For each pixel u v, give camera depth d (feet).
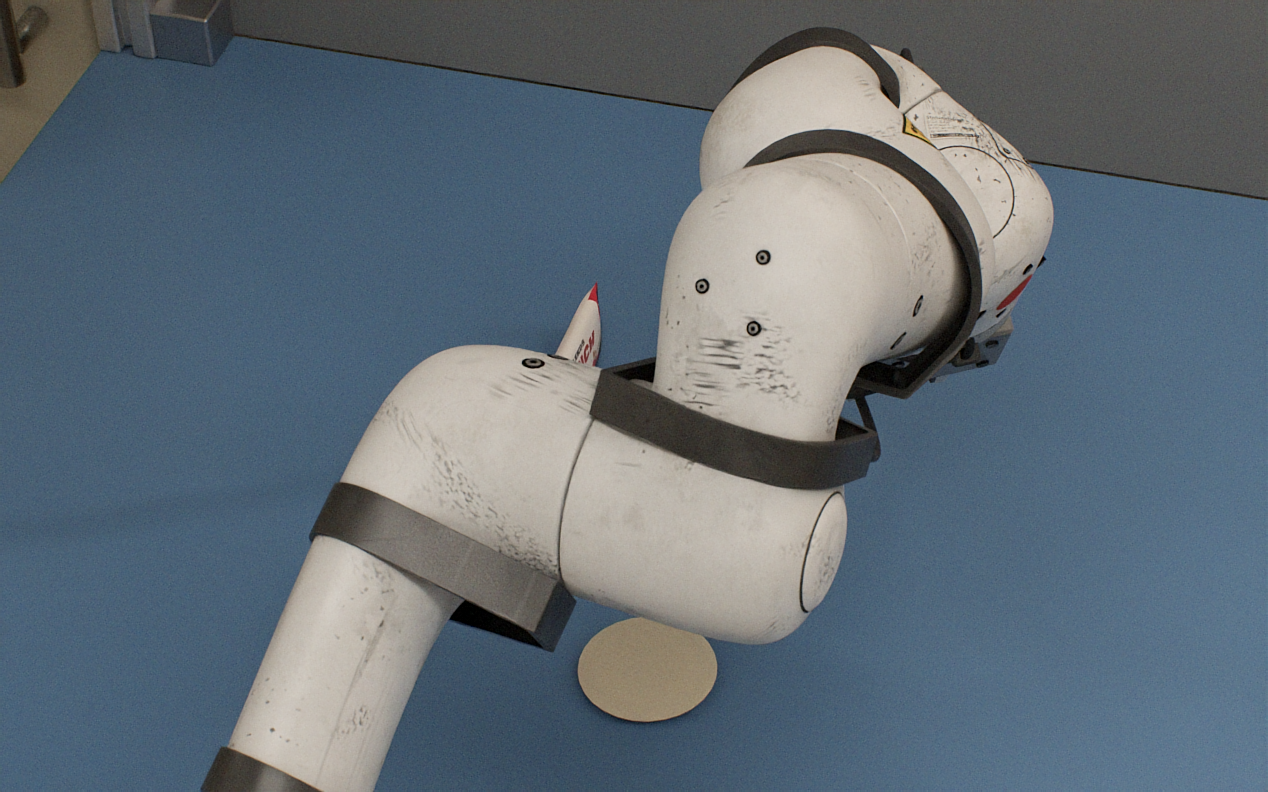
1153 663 4.661
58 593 4.862
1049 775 4.493
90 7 6.570
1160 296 5.343
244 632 4.780
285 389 5.230
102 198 5.671
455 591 3.229
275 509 4.997
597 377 3.284
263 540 4.941
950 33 5.520
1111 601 4.767
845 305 3.116
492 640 4.748
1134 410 5.113
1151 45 5.399
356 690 3.225
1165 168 5.573
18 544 4.954
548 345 5.297
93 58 6.661
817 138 3.417
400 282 5.447
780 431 3.118
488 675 4.690
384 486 3.247
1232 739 4.536
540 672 4.691
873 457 3.356
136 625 4.800
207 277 5.477
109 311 5.412
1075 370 5.197
